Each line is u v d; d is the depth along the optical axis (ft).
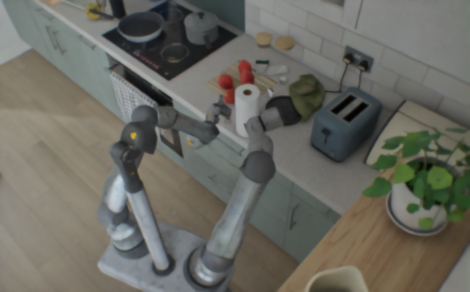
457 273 2.126
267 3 6.750
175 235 5.257
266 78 6.737
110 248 5.158
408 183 2.439
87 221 8.446
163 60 7.077
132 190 3.600
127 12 8.116
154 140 3.408
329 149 5.471
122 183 4.615
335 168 5.518
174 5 8.218
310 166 5.548
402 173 2.288
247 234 8.181
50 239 8.199
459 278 1.956
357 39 5.906
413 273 2.414
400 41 4.242
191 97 6.482
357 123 5.208
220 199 8.730
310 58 6.794
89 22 7.913
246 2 7.089
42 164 9.443
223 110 5.910
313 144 5.679
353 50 6.040
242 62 6.649
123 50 7.284
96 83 9.388
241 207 3.979
